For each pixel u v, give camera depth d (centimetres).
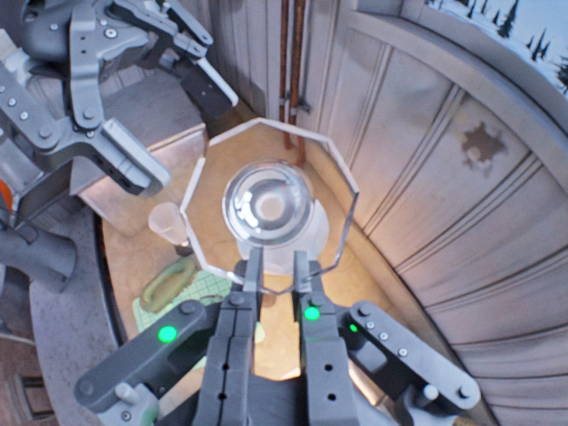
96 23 5.8
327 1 26.5
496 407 24.2
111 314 53.9
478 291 27.0
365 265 54.6
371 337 6.7
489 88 15.0
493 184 20.3
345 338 7.7
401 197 36.8
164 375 5.9
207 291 50.8
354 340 7.6
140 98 53.7
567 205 11.4
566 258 12.1
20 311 54.9
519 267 19.4
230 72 78.2
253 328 8.4
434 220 31.9
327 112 43.5
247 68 63.1
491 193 20.7
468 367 32.9
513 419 18.8
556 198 12.6
